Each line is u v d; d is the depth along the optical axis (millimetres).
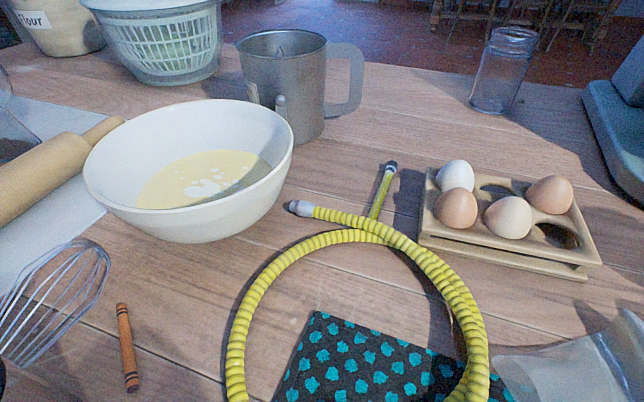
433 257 315
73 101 600
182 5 546
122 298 297
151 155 375
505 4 4785
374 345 261
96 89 639
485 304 293
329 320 277
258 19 4574
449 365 250
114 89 639
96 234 356
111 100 603
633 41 3833
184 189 357
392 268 322
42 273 318
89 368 252
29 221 370
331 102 600
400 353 256
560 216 332
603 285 308
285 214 379
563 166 450
